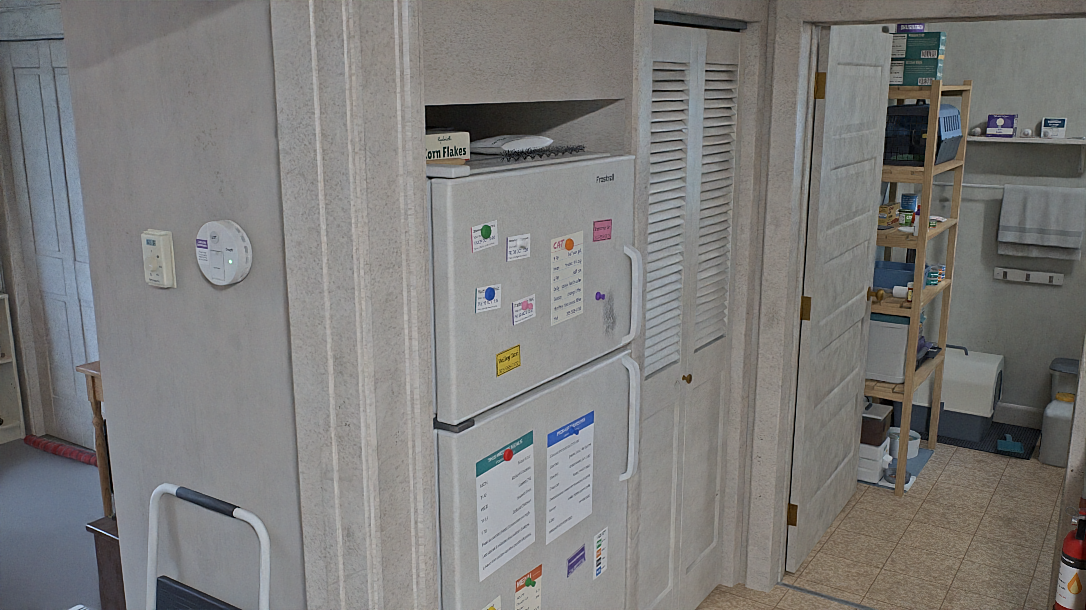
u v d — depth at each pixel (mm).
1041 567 3731
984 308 5256
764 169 3259
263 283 1966
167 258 2103
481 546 2064
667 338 2965
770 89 3196
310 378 1808
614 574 2633
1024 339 5175
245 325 2023
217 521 2213
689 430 3161
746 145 3226
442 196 1835
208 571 2271
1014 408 5258
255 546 2152
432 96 1825
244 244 1944
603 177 2308
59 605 3461
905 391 4258
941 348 4737
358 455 1776
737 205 3266
